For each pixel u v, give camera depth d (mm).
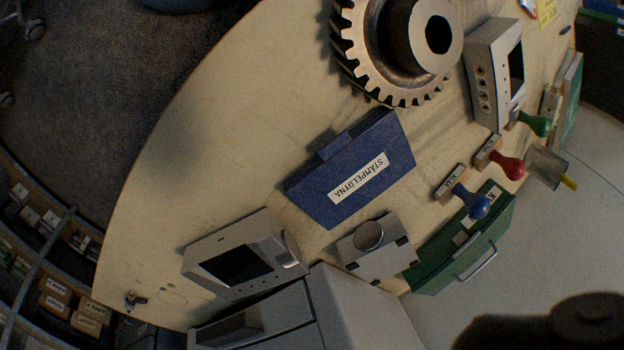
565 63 176
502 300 275
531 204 327
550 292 190
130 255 181
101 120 660
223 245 167
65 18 340
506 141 238
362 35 106
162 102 726
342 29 103
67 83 501
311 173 158
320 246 238
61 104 530
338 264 272
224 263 165
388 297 354
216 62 115
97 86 580
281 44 119
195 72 115
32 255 383
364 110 158
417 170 210
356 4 95
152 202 155
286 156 164
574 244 188
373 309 251
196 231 184
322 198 174
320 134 161
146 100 698
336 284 222
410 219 259
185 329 323
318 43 124
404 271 312
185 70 689
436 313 373
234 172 161
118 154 769
